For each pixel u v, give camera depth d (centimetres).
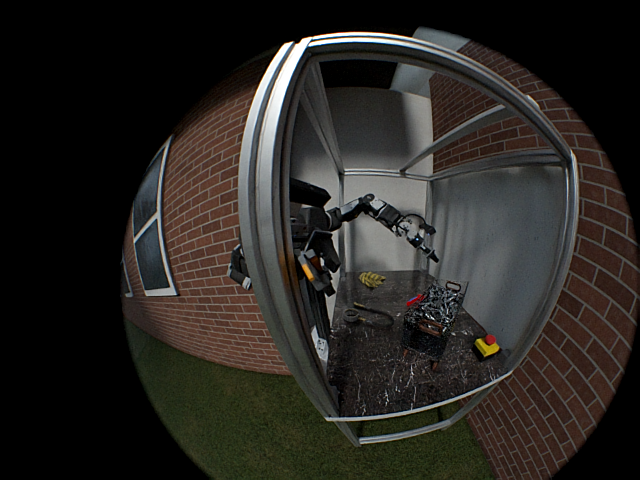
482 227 57.2
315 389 21.6
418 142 100.1
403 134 95.3
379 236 133.0
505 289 47.7
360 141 94.2
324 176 102.9
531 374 40.6
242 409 65.4
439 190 87.6
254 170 8.9
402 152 103.3
